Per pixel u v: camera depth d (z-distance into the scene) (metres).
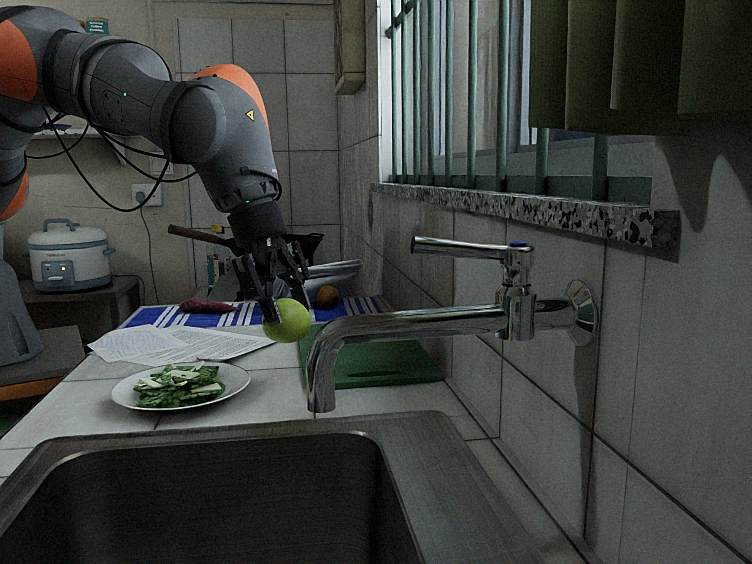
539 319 0.454
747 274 0.297
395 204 1.245
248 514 0.693
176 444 0.669
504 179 0.688
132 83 0.752
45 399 0.807
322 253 2.403
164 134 0.725
